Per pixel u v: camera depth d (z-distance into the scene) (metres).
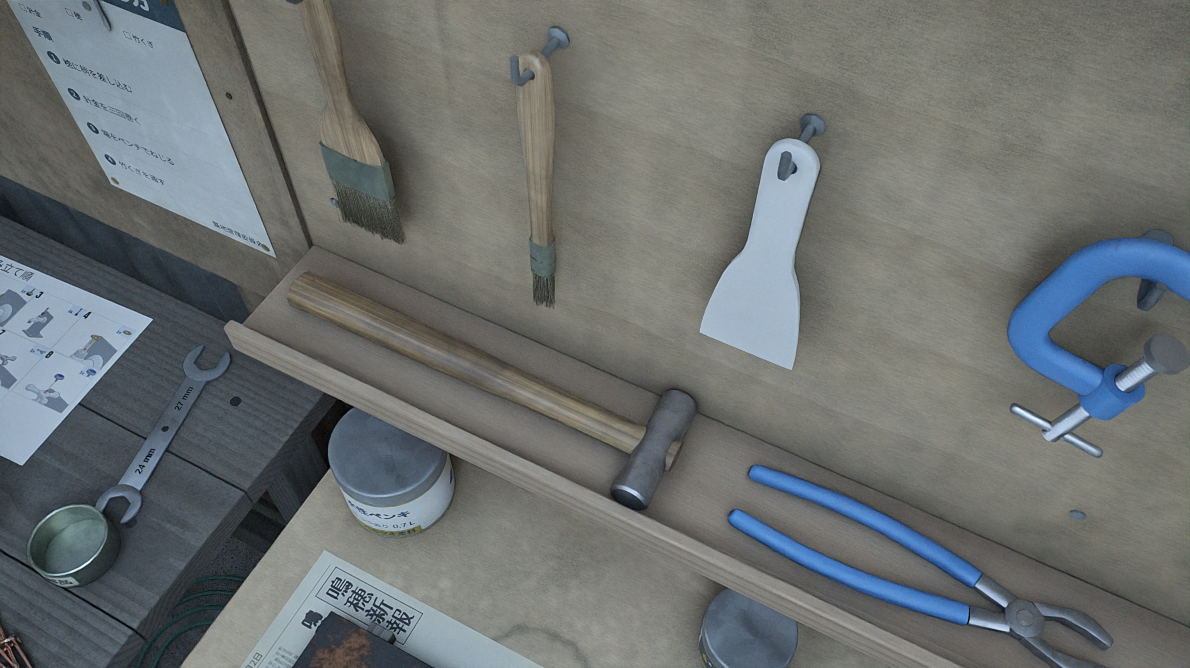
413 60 0.567
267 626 0.891
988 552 0.649
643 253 0.601
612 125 0.529
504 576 0.921
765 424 0.681
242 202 0.872
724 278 0.535
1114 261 0.401
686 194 0.542
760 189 0.469
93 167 0.972
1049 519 0.608
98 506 0.976
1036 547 0.637
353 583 0.915
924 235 0.482
